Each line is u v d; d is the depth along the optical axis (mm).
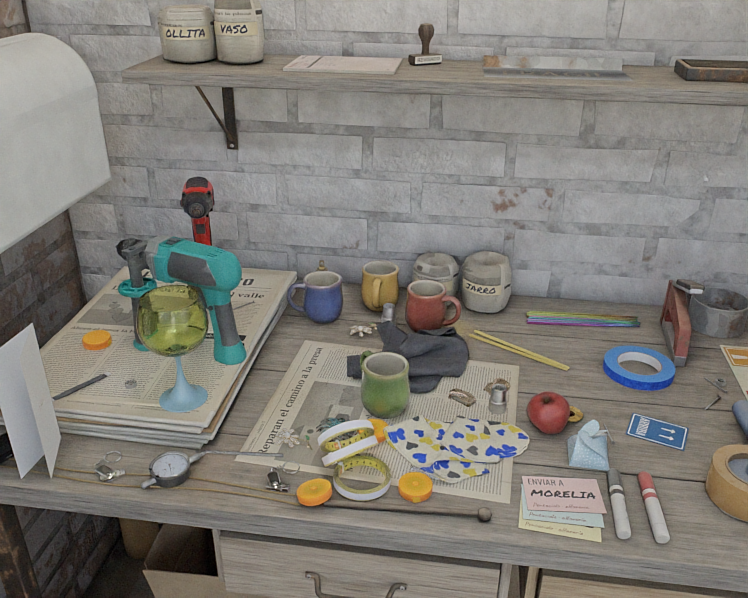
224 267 1163
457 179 1511
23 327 1552
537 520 991
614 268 1548
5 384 1004
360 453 1117
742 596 984
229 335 1236
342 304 1481
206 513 1017
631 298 1574
